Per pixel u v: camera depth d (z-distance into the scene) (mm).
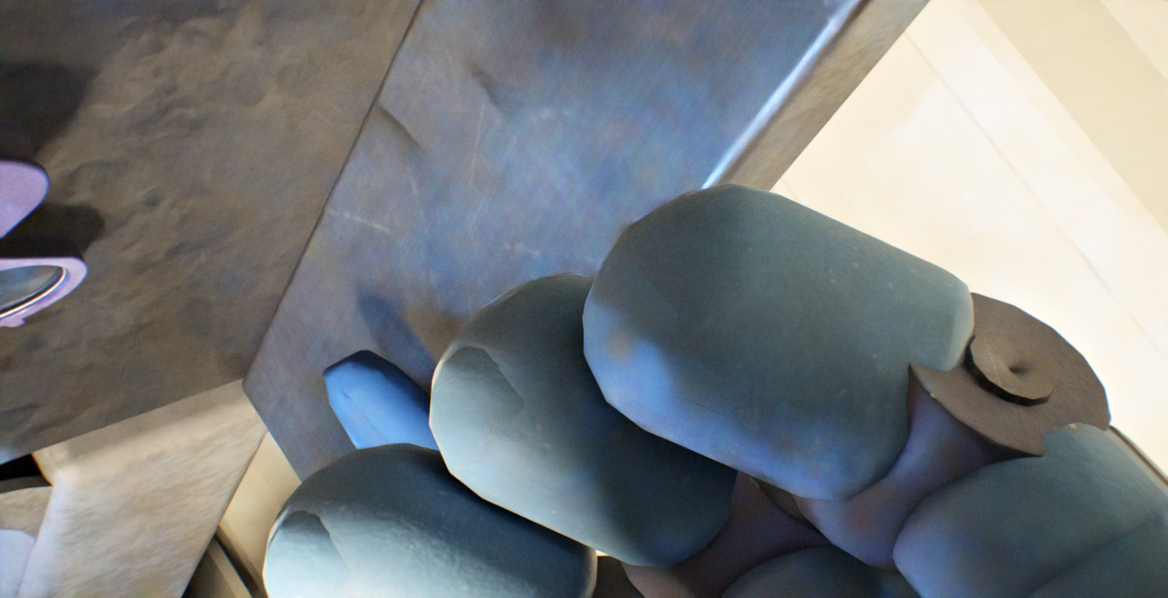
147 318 510
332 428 544
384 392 469
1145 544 101
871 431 105
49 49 369
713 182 363
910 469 106
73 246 430
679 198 109
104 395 545
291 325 539
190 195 456
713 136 356
